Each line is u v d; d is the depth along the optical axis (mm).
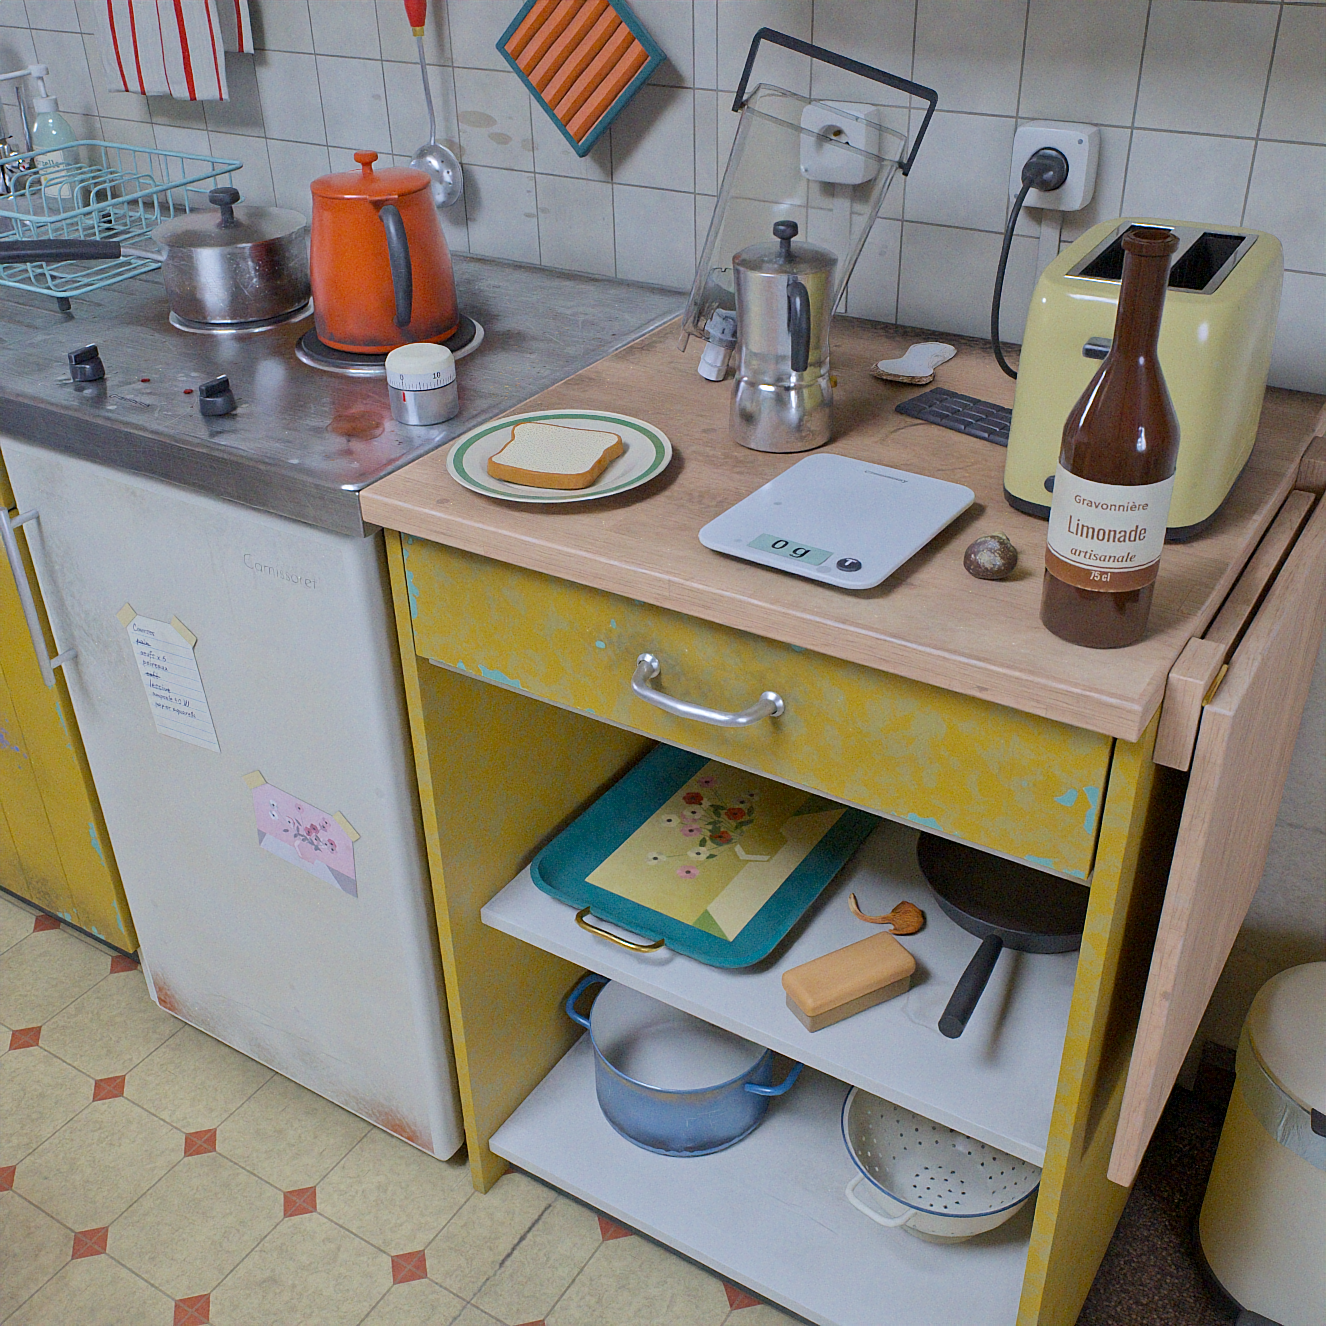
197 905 1727
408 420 1323
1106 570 930
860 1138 1574
